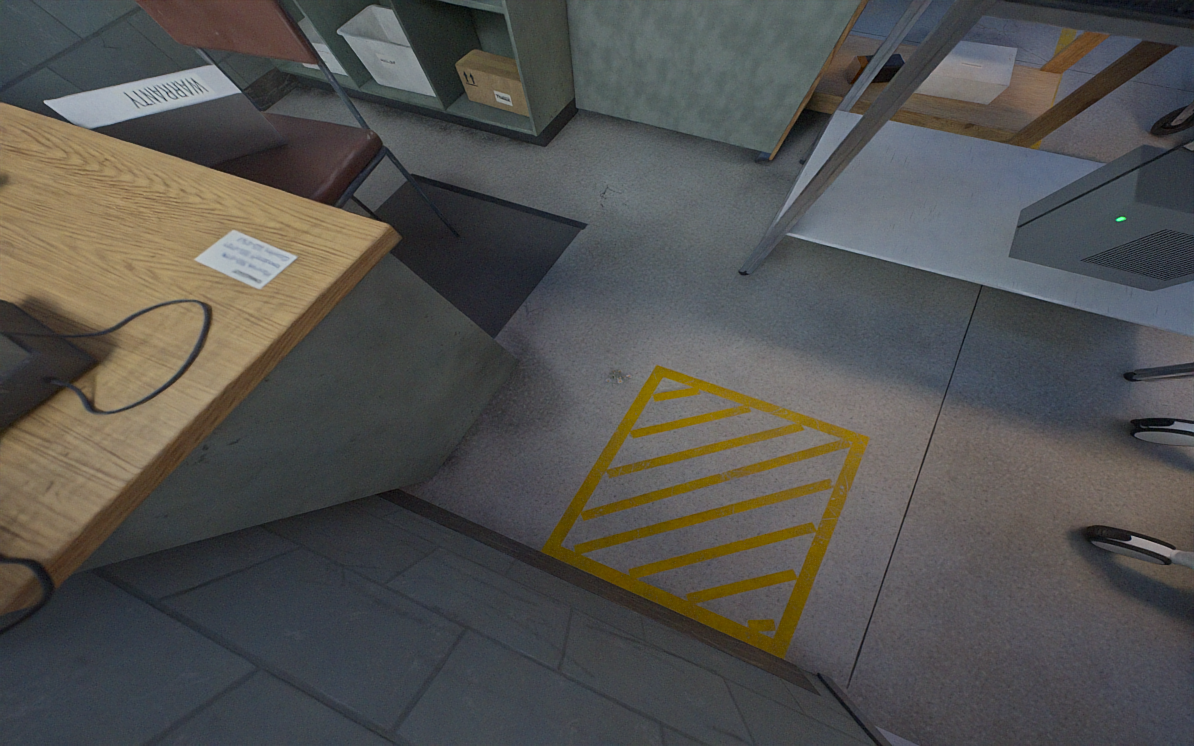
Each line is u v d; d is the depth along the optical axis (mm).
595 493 992
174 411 339
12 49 1028
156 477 337
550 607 699
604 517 970
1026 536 924
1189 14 385
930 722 804
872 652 851
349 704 371
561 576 846
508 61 1283
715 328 1152
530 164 1421
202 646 374
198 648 370
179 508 391
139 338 367
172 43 1264
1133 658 832
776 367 1101
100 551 344
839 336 1130
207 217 420
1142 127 1391
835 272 1210
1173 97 1441
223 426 384
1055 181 1025
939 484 973
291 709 346
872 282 1193
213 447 387
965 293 1169
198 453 376
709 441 1031
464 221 1328
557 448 1037
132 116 559
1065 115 1095
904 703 817
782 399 1066
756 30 1013
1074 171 1035
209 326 370
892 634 862
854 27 1654
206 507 420
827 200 1026
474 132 1492
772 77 1112
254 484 465
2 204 437
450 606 589
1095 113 1424
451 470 1025
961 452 1000
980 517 943
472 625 563
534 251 1272
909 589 892
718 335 1144
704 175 1374
